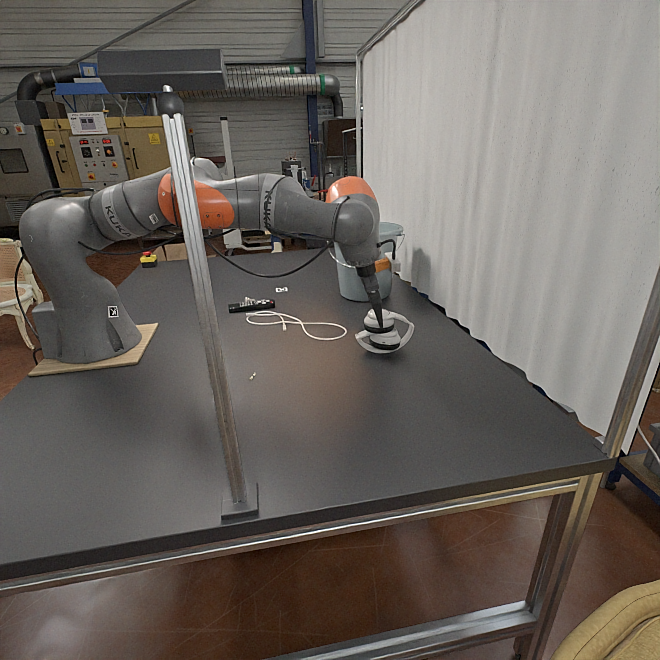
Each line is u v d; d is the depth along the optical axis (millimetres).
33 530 628
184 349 1204
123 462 762
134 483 711
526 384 954
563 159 799
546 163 845
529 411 857
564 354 843
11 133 5098
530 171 884
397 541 1374
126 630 1148
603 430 775
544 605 905
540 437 780
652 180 620
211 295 507
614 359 729
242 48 6068
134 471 739
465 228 1207
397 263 978
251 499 653
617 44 660
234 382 1016
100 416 904
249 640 1111
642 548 1314
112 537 611
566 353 839
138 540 605
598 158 706
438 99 1291
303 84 5917
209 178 911
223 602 1209
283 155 6762
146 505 665
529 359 971
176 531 616
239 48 6061
